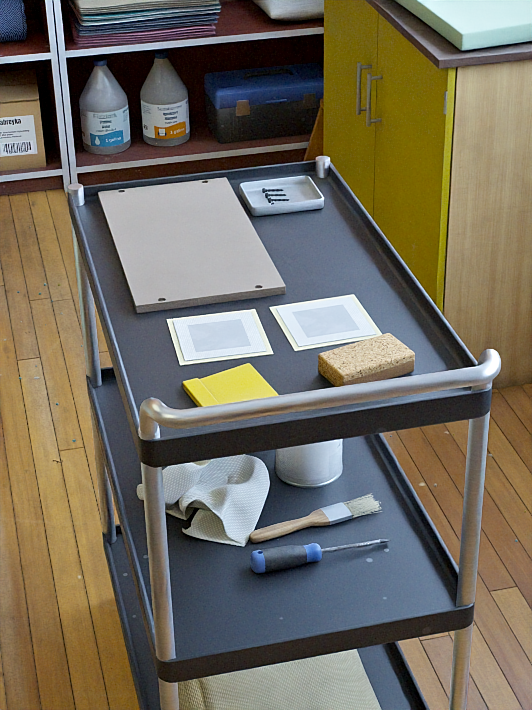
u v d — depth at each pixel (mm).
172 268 1990
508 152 2977
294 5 4261
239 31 4252
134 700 2430
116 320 1886
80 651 2541
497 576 2703
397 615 1874
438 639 2552
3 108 4198
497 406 3232
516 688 2439
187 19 4188
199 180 2263
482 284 3135
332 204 2202
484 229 3061
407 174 3205
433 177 3028
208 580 1944
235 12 4424
